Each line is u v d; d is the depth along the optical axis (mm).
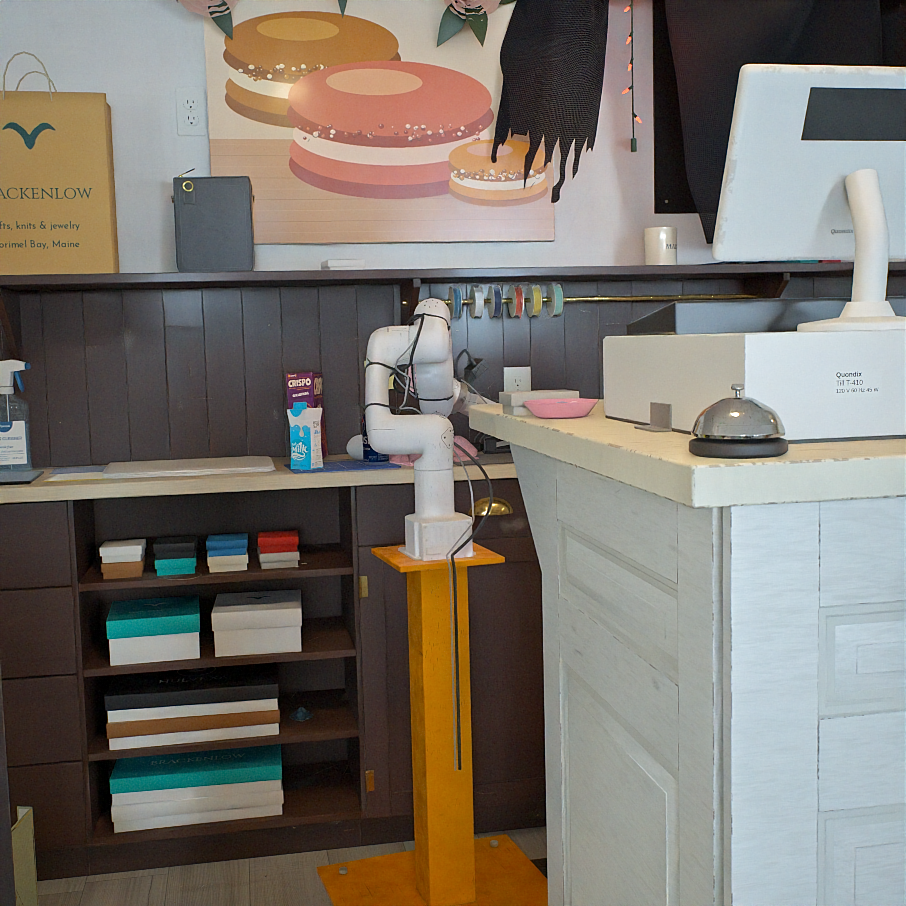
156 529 2787
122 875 2552
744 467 927
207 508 2805
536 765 2665
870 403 1080
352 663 2674
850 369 1073
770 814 1028
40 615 2416
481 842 2633
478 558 2241
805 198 1234
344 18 2756
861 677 1037
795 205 1236
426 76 2805
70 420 2748
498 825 2726
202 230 2651
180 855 2589
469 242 2890
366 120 2788
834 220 1252
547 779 1655
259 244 2786
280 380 2833
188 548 2521
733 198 1218
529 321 2938
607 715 1386
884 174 1238
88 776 2484
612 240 2965
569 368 2969
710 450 965
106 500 2759
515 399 1541
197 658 2534
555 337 2954
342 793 2711
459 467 2541
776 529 1004
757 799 1024
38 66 2667
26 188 2491
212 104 2717
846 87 1184
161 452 2795
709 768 1065
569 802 1573
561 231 2937
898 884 1060
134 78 2709
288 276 2561
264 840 2622
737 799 1021
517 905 2338
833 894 1057
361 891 2414
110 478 2468
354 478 2499
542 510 1617
